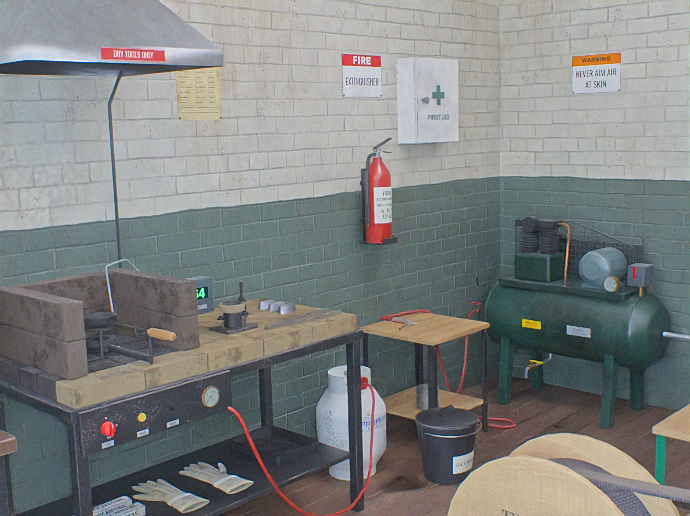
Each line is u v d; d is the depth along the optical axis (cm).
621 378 472.4
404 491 363.8
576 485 166.7
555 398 478.6
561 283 451.6
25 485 307.5
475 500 184.2
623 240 461.3
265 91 373.1
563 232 464.9
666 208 443.0
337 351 419.7
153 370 268.8
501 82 500.2
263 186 376.7
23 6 243.3
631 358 420.0
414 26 441.3
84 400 252.2
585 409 459.1
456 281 485.9
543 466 171.3
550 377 503.2
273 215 382.3
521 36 487.4
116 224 318.9
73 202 312.0
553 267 454.0
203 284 342.4
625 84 449.4
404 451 408.0
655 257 450.4
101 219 320.7
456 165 477.0
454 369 491.6
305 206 396.0
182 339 286.5
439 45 457.4
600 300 432.0
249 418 382.0
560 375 498.4
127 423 260.4
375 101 424.6
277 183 382.5
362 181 420.1
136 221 331.7
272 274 384.8
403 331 410.7
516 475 176.1
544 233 454.8
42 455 311.4
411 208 451.7
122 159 325.0
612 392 427.9
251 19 364.2
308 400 407.9
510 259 511.6
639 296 424.2
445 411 379.3
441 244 473.0
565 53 470.3
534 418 447.6
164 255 342.3
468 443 367.1
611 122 457.4
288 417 399.3
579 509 166.9
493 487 180.5
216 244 360.6
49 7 245.8
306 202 396.3
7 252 295.7
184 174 346.0
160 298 292.2
